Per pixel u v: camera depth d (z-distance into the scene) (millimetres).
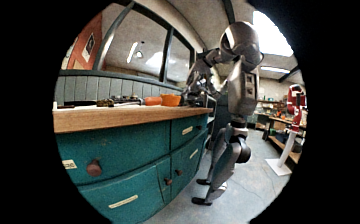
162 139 206
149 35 1184
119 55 1708
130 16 443
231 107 312
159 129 193
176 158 251
